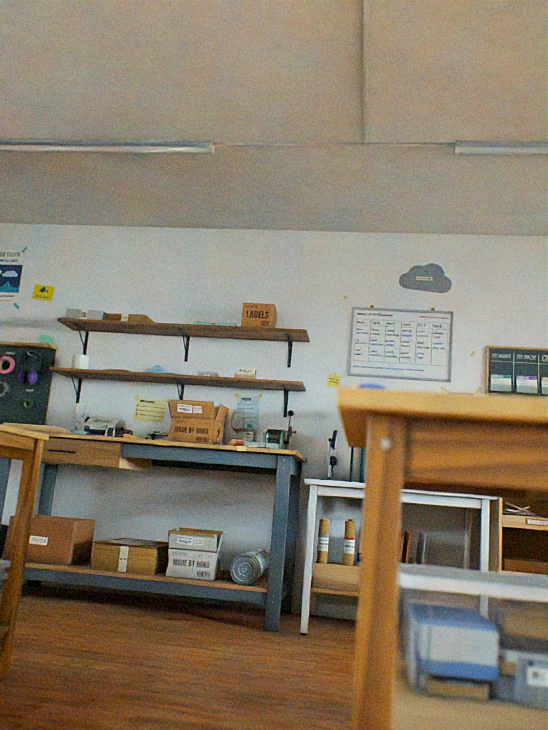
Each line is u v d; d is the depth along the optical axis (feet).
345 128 10.392
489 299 13.593
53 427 12.083
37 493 14.039
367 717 3.776
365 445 6.500
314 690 7.683
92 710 6.385
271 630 10.818
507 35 8.119
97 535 13.677
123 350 14.448
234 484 13.512
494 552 11.568
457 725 4.240
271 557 11.058
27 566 11.604
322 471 13.327
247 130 10.684
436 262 13.907
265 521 13.274
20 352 14.661
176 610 12.017
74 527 11.972
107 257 14.967
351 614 12.647
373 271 14.052
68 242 15.179
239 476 13.533
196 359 14.179
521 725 4.361
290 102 9.837
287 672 8.374
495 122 9.911
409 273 13.930
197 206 13.679
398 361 13.559
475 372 13.324
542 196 12.042
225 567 13.194
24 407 14.377
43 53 9.211
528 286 13.540
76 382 14.441
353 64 8.877
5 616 7.168
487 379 13.186
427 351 13.521
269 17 8.147
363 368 13.627
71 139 11.422
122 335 14.525
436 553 12.714
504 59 8.544
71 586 13.482
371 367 13.608
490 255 13.782
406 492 11.003
